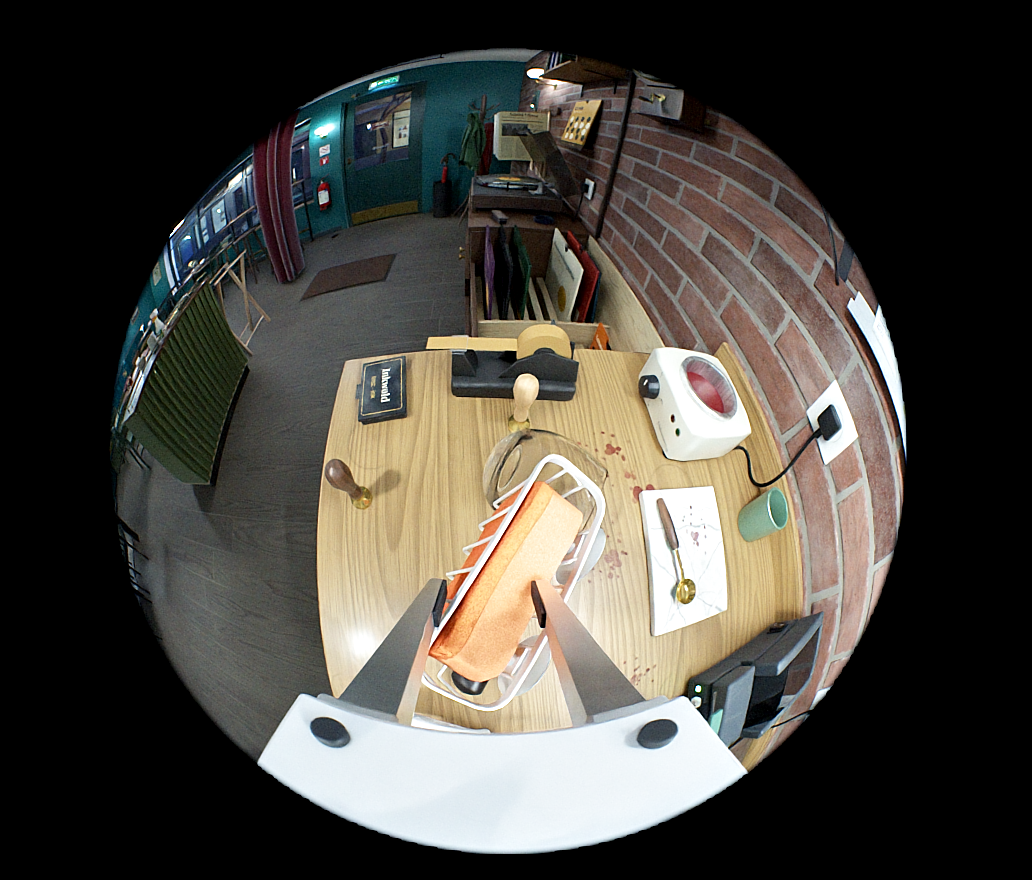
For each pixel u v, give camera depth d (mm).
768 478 337
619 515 330
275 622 882
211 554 926
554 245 886
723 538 322
